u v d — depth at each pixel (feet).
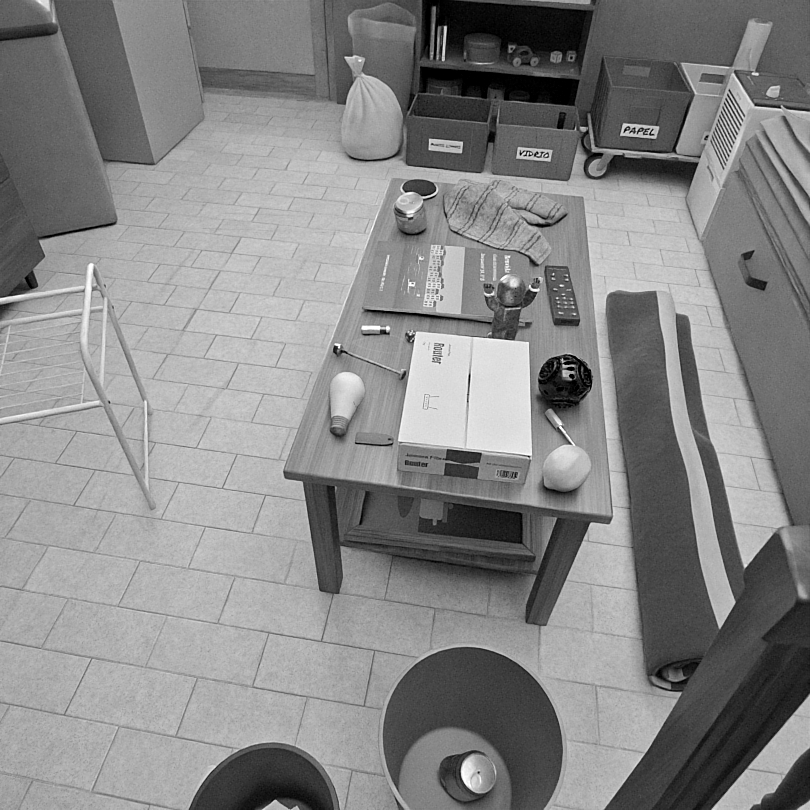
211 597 3.965
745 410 5.242
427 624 3.880
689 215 7.505
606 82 7.464
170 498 4.479
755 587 0.900
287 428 4.972
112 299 6.071
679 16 8.099
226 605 3.930
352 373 3.190
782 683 0.919
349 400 3.111
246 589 4.010
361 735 3.426
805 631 0.854
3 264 5.513
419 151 8.018
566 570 3.380
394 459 3.021
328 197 7.564
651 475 4.330
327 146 8.551
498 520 3.883
